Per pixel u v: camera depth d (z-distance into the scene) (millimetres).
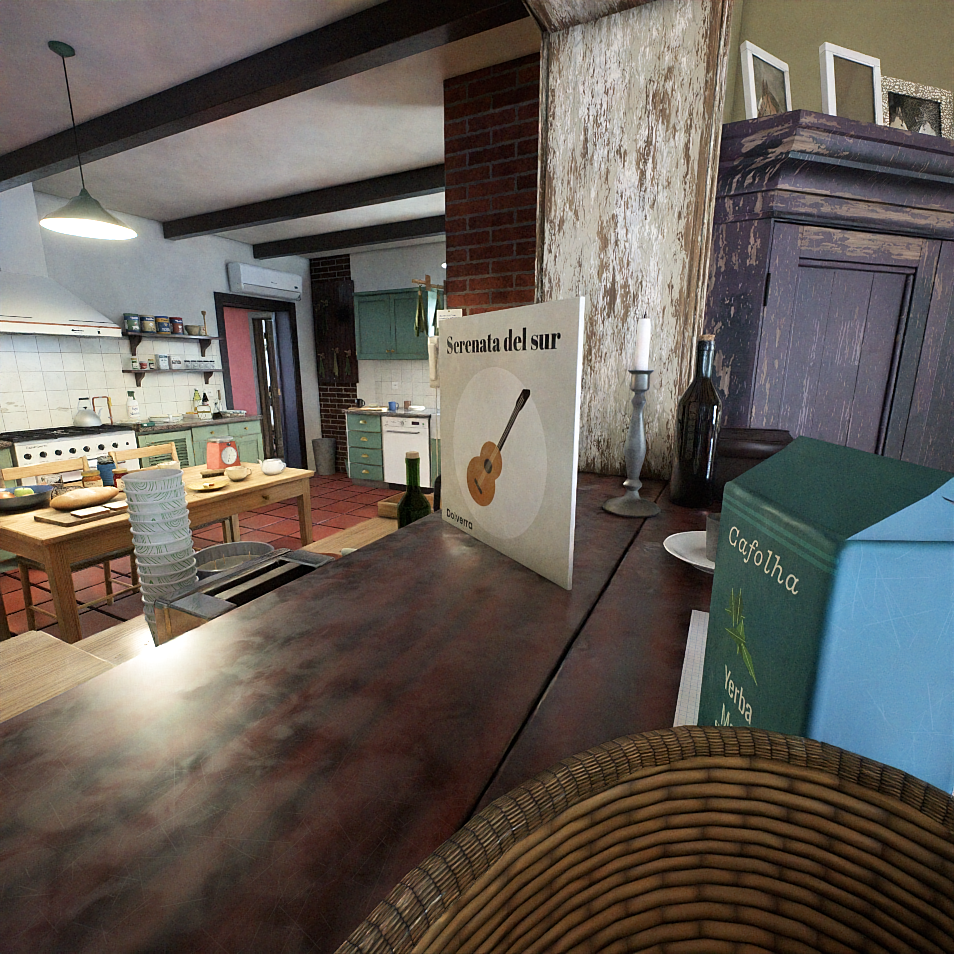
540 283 1159
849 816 163
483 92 2272
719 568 286
